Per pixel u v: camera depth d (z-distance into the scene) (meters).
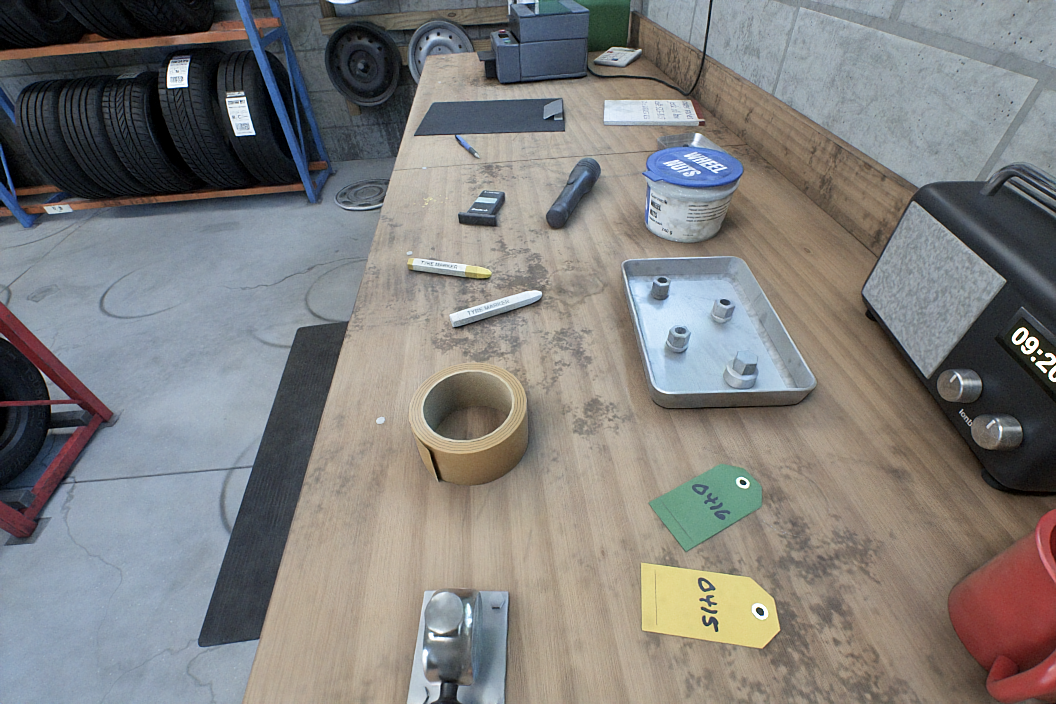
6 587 1.232
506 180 0.826
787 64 0.791
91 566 1.267
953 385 0.375
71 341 1.971
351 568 0.349
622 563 0.344
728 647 0.302
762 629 0.308
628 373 0.481
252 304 2.105
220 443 1.553
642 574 0.337
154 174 2.557
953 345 0.393
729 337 0.509
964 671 0.286
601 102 1.122
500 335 0.531
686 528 0.360
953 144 0.515
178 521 1.355
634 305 0.554
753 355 0.445
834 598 0.320
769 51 0.839
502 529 0.367
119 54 2.730
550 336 0.526
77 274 2.356
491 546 0.357
